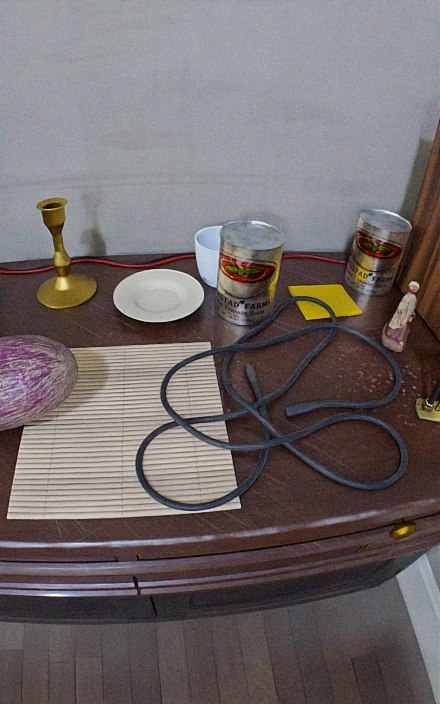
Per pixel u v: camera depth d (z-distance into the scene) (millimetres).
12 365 327
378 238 546
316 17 461
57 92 494
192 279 584
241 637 925
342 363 491
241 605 878
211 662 872
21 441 378
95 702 767
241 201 649
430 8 446
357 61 507
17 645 851
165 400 418
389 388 462
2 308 541
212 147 583
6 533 308
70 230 643
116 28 448
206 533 325
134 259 651
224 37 474
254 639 921
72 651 863
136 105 525
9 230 624
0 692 743
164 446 387
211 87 521
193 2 436
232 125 563
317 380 467
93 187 600
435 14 452
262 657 884
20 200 593
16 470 353
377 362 495
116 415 412
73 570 410
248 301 509
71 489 345
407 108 560
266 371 475
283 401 441
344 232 710
